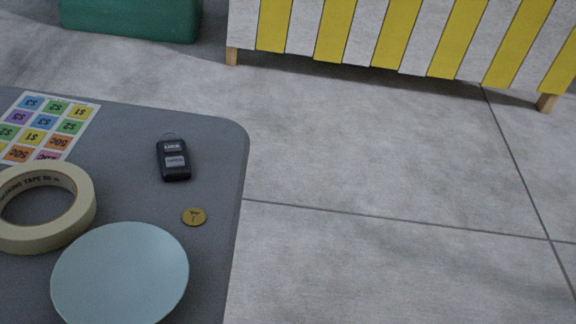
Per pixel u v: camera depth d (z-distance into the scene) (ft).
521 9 6.080
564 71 6.631
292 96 6.538
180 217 1.781
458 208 5.424
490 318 4.432
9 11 7.061
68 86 5.994
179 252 1.592
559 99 7.527
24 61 6.236
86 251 1.568
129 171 1.911
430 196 5.501
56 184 1.792
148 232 1.641
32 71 6.108
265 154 5.611
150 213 1.775
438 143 6.249
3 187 1.668
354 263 4.661
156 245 1.626
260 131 5.902
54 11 7.244
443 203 5.448
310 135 5.986
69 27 6.897
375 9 6.168
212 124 2.195
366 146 5.989
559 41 6.342
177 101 6.094
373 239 4.914
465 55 6.539
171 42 7.066
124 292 1.520
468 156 6.142
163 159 1.924
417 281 4.614
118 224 1.632
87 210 1.646
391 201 5.350
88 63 6.408
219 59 6.944
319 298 4.323
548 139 6.681
